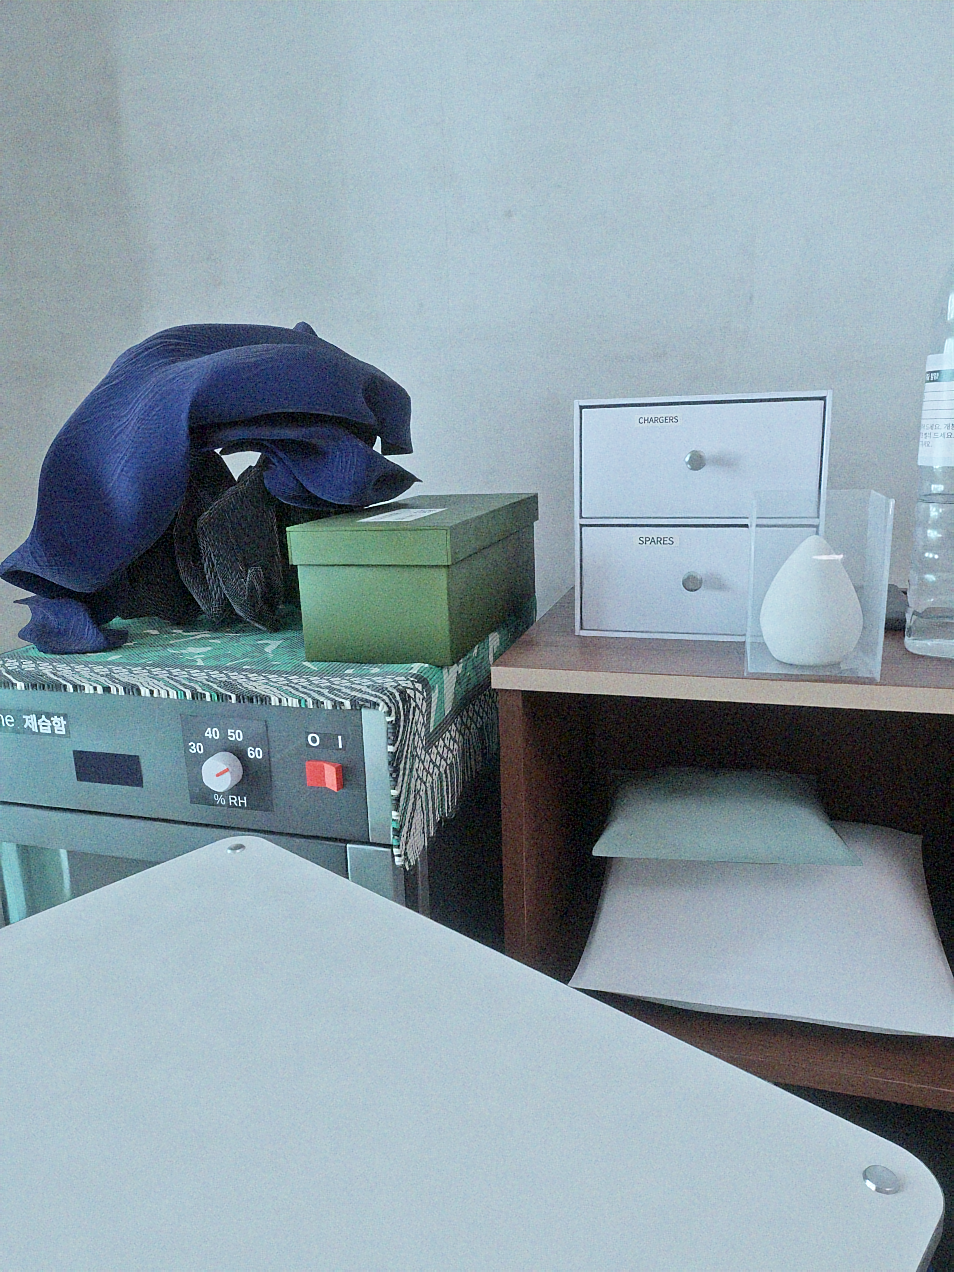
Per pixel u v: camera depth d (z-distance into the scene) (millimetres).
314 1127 339
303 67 1153
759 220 1043
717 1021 725
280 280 1229
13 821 720
